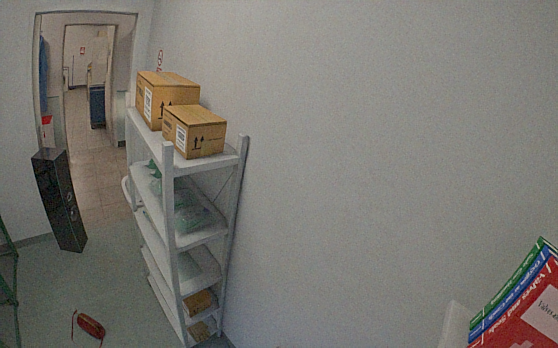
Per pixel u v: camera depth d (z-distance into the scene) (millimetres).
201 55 985
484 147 340
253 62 747
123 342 1121
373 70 480
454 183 395
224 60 861
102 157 3050
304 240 716
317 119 611
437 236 431
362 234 569
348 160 567
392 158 487
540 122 243
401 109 453
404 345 501
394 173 489
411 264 481
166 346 1246
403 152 467
